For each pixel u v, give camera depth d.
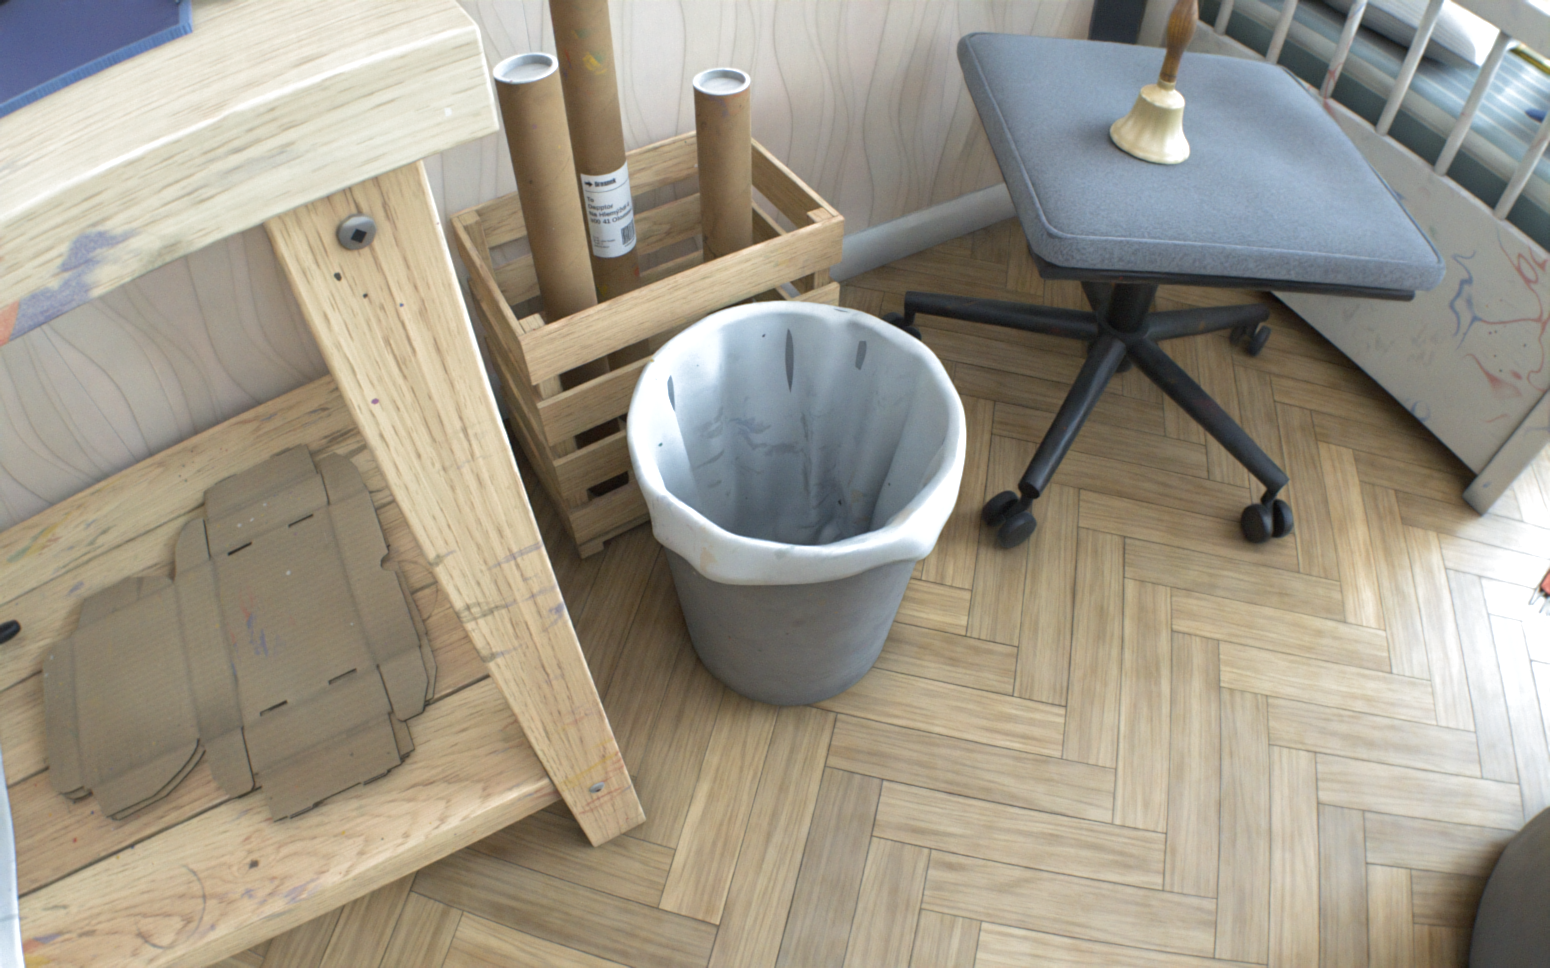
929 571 1.005
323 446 0.872
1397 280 0.720
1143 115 0.757
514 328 0.762
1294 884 0.764
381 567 0.766
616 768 0.706
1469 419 1.008
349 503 0.810
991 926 0.765
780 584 0.670
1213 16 1.150
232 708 0.679
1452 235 0.932
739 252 0.819
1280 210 0.726
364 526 0.793
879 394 0.808
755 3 0.919
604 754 0.674
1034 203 0.747
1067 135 0.806
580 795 0.709
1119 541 1.024
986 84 0.883
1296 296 1.209
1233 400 1.163
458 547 0.421
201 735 0.663
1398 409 1.154
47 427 0.799
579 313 0.772
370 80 0.215
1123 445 1.115
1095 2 0.993
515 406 0.993
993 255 1.353
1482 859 0.752
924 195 1.293
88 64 0.225
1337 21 1.042
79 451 0.841
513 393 0.958
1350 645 0.924
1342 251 0.716
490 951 0.756
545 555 0.462
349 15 0.232
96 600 0.743
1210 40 1.141
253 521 0.798
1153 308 1.280
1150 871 0.786
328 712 0.680
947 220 1.340
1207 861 0.787
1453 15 0.887
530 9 0.798
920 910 0.778
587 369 0.879
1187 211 0.725
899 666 0.934
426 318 0.321
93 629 0.723
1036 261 0.777
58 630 0.735
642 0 0.851
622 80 0.910
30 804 0.626
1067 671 0.924
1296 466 1.090
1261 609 0.960
